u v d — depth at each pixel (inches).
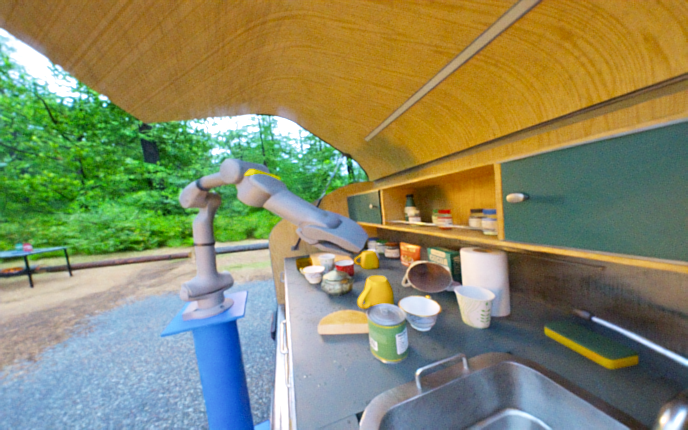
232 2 20.63
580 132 16.57
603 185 10.73
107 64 24.48
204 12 21.01
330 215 14.31
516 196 13.79
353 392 11.81
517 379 13.05
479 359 13.65
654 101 13.23
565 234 12.44
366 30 20.24
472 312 17.08
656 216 9.34
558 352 14.03
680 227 8.81
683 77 12.47
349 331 17.38
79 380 43.00
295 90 34.76
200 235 19.44
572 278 18.17
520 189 14.44
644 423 9.43
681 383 11.29
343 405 11.06
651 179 9.33
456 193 28.93
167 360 47.63
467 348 14.88
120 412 35.33
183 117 39.17
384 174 45.94
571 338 14.20
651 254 9.60
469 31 16.69
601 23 12.92
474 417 12.30
